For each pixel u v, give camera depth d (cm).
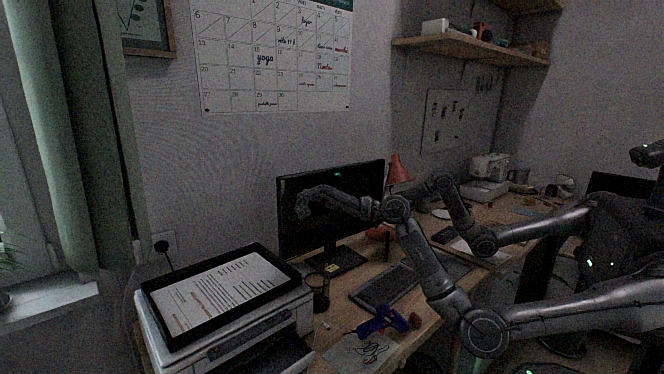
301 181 96.2
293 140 108.3
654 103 167.2
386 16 124.0
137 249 81.6
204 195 91.3
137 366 88.3
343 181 108.1
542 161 213.1
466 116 195.4
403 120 150.1
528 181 222.2
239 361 67.5
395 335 82.6
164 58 75.5
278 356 73.5
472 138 210.1
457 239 138.3
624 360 162.9
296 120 107.0
